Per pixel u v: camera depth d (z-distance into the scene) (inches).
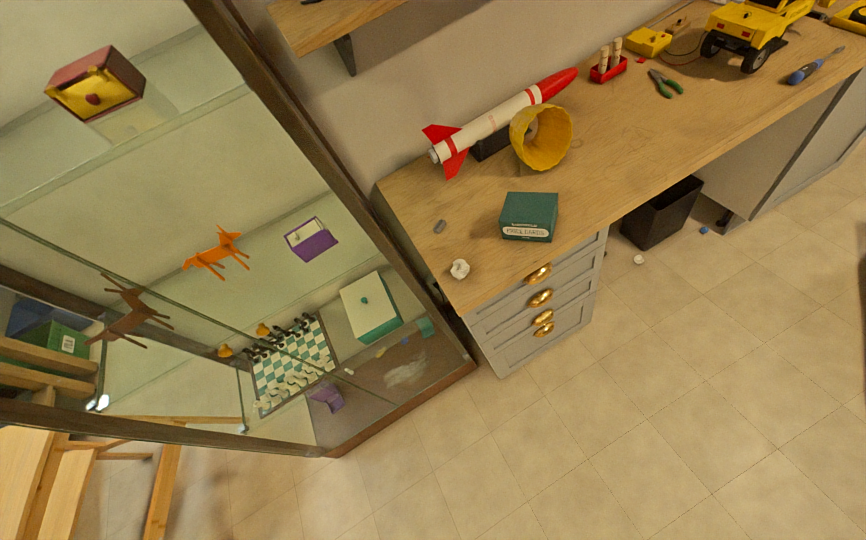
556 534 50.63
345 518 57.82
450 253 34.58
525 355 55.44
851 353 54.25
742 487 49.02
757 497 48.22
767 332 58.04
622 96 40.43
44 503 43.26
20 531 39.59
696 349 58.94
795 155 50.39
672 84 39.06
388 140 40.38
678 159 34.06
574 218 33.33
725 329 59.59
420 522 55.09
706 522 48.00
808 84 35.06
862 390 51.72
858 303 57.46
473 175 39.59
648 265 68.53
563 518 51.35
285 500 61.42
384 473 59.86
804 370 54.37
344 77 34.02
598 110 40.20
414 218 38.22
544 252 32.12
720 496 49.01
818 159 55.96
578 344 63.58
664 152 34.89
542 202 31.54
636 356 60.36
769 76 36.74
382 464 60.67
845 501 46.35
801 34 38.74
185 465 68.92
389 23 32.84
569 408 58.44
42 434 45.23
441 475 57.68
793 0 33.73
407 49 34.99
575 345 63.60
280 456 65.55
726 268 64.87
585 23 42.67
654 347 60.49
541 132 38.93
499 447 57.80
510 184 37.56
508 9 37.15
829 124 46.98
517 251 32.87
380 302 46.72
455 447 59.33
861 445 48.75
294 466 64.01
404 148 42.03
